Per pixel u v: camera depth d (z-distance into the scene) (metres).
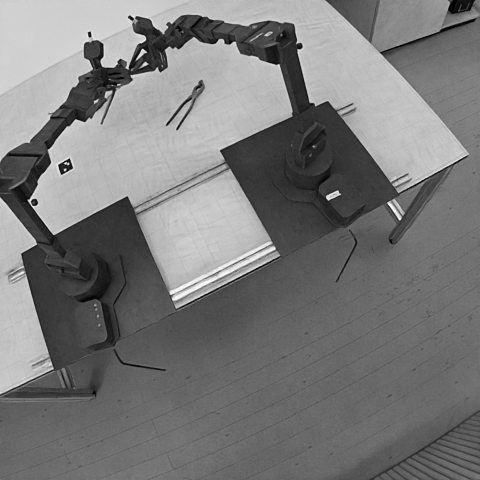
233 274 1.053
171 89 1.314
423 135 1.149
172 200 1.156
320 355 1.717
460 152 1.116
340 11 2.211
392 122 1.176
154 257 1.098
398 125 1.170
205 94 1.288
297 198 1.066
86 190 1.203
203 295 1.049
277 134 1.157
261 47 0.731
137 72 1.039
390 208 1.698
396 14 1.959
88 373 1.790
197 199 1.148
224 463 1.589
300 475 1.537
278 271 1.877
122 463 1.624
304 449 1.577
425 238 1.853
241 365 1.738
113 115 1.302
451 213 1.883
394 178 1.074
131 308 1.014
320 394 1.655
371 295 1.786
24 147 0.734
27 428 1.713
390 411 1.591
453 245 1.823
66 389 1.503
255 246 1.078
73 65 1.427
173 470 1.596
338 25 1.355
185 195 1.157
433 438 1.522
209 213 1.128
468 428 1.324
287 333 1.768
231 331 1.798
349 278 1.827
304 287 1.836
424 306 1.738
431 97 2.150
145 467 1.610
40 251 1.104
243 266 1.034
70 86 1.384
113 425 1.691
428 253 1.825
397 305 1.755
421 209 1.498
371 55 1.286
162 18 1.467
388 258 1.839
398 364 1.660
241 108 1.251
